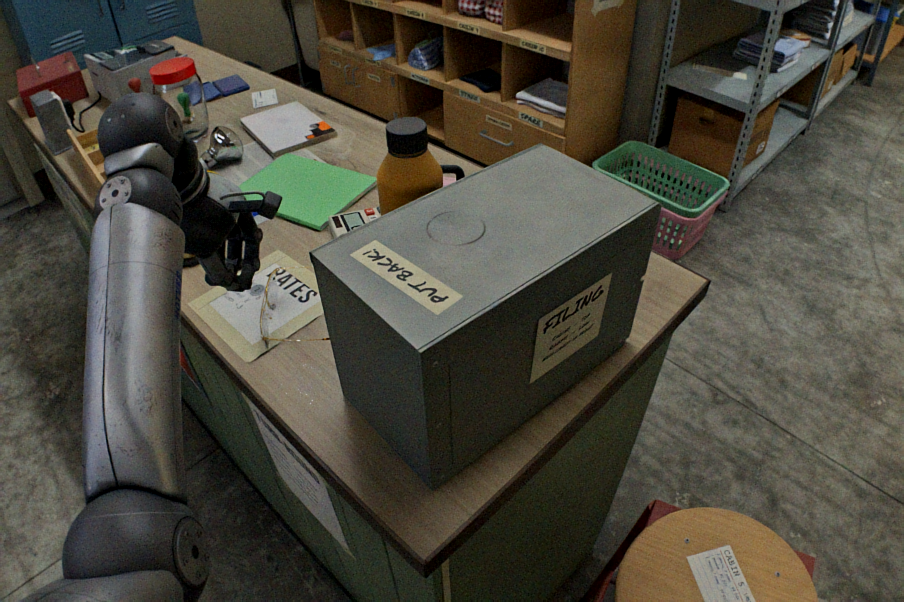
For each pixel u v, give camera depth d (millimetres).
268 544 1527
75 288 2327
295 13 3312
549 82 2552
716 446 1715
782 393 1848
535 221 604
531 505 824
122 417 373
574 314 622
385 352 540
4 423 1810
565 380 707
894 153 3080
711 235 2481
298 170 1113
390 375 558
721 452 1698
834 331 2044
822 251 2395
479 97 2556
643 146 2507
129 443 370
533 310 561
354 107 3394
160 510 355
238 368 769
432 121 3058
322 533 1113
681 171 2424
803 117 3156
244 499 1627
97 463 369
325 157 1170
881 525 1477
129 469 368
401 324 501
